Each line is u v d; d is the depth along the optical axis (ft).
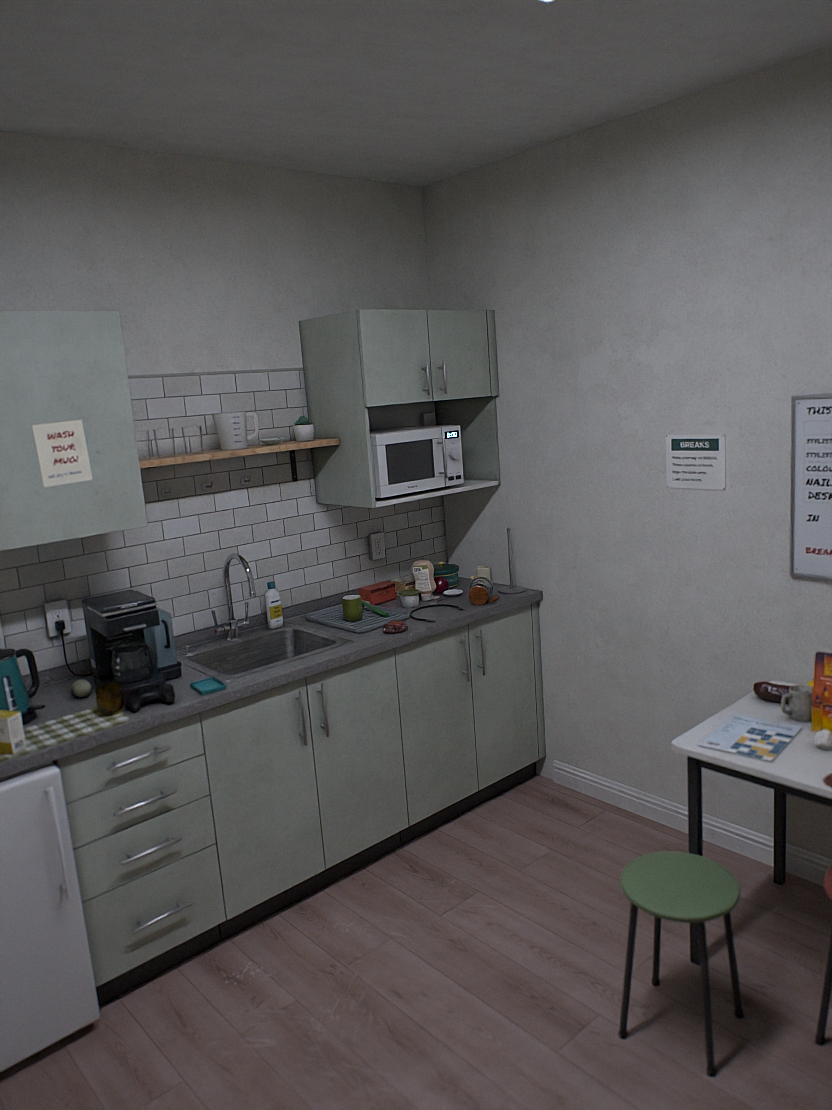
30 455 8.322
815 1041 7.532
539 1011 8.152
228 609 10.841
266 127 9.412
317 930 9.642
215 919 9.246
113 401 8.815
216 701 8.911
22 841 7.638
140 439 10.154
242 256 10.851
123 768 8.384
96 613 8.906
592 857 10.695
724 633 10.198
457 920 9.635
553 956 8.915
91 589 9.930
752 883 9.915
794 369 9.007
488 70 8.196
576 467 11.441
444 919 9.670
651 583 10.862
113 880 8.423
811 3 7.208
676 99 9.459
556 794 12.387
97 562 9.949
